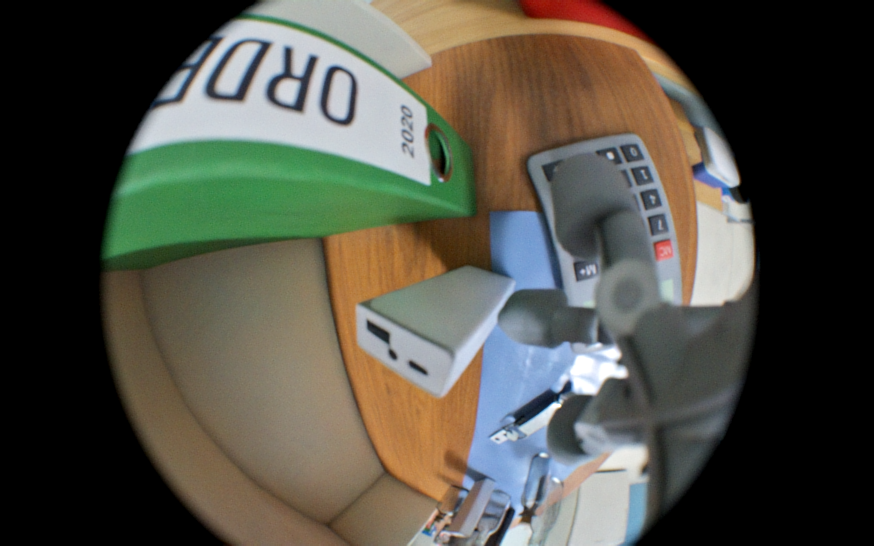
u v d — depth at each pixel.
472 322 0.070
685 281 0.063
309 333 0.256
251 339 0.177
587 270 0.098
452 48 0.105
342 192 0.054
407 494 0.343
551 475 0.151
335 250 0.249
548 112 0.095
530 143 0.111
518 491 0.184
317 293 0.267
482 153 0.131
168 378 0.058
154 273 0.059
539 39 0.062
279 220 0.076
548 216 0.108
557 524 0.542
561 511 0.661
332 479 0.258
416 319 0.067
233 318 0.156
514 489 0.187
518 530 0.692
